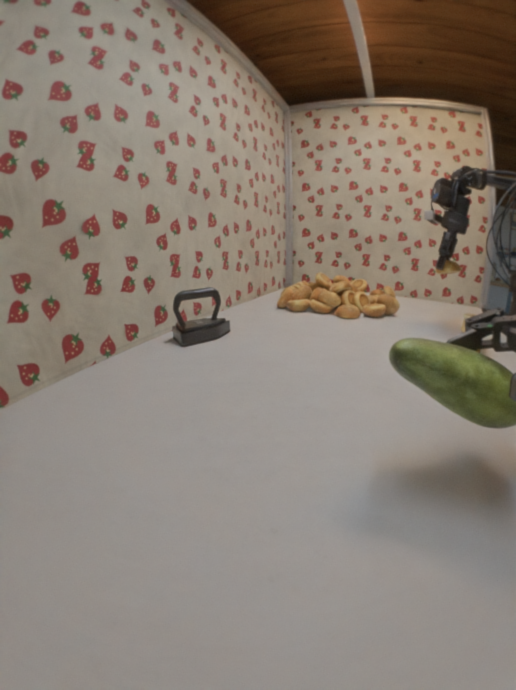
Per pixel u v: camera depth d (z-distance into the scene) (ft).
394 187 3.299
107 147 1.230
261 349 1.720
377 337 1.927
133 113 1.288
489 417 0.515
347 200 3.681
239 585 0.424
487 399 0.501
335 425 0.955
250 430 0.944
